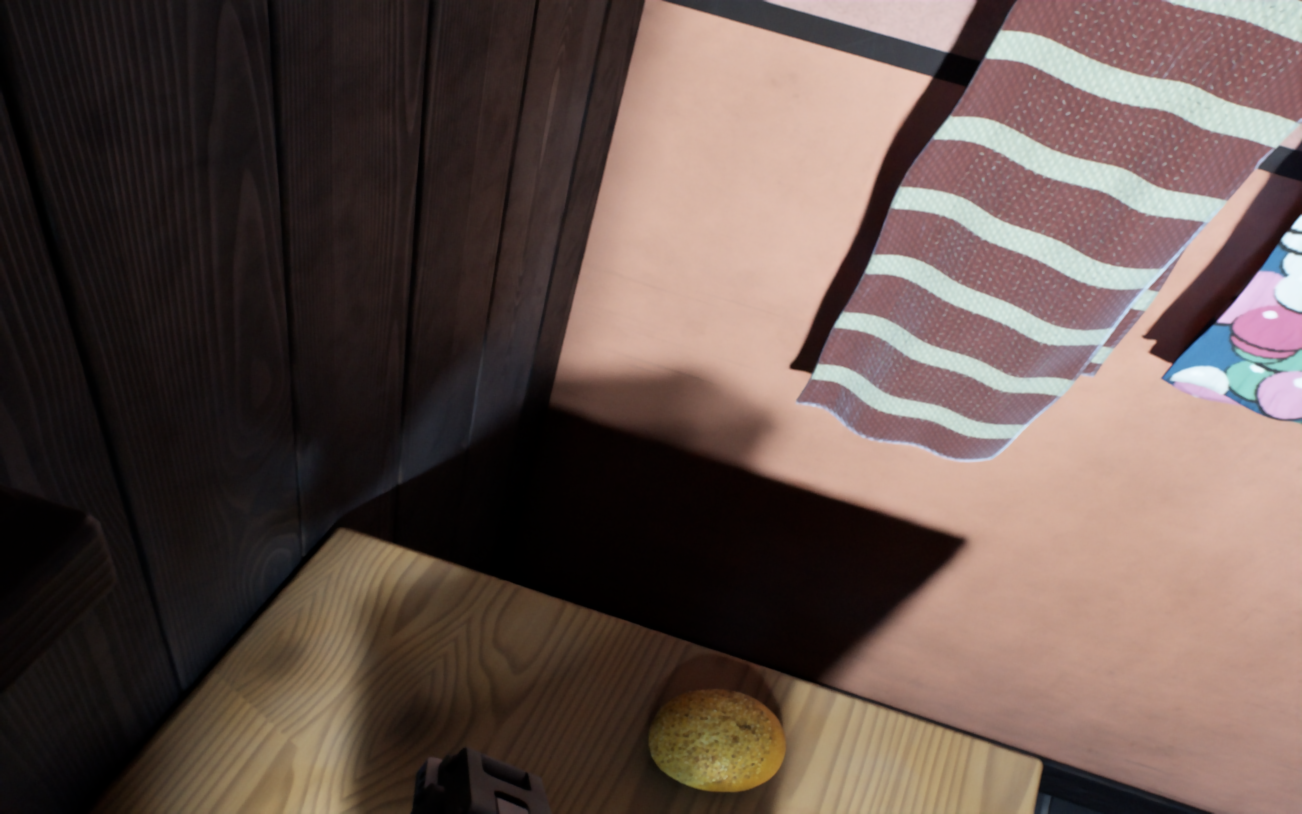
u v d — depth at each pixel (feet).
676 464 4.192
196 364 1.655
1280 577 3.700
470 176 2.302
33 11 1.058
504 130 2.352
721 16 2.789
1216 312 3.011
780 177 3.096
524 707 2.300
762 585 4.629
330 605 2.394
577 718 2.301
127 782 2.064
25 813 1.855
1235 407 3.231
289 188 1.660
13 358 1.275
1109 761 4.862
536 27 2.239
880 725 2.404
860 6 2.666
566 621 2.461
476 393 3.176
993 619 4.337
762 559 4.490
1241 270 2.895
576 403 4.095
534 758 2.225
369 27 1.646
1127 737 4.680
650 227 3.367
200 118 1.376
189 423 1.723
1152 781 4.882
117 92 1.218
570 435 4.250
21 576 0.505
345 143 1.751
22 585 0.504
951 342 2.896
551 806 2.162
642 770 2.244
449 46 1.916
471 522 3.919
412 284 2.315
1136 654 4.238
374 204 1.954
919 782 2.324
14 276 1.211
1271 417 2.763
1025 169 2.472
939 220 2.681
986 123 2.447
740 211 3.224
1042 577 4.059
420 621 2.402
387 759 2.175
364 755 2.173
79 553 0.529
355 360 2.222
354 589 2.432
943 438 3.188
